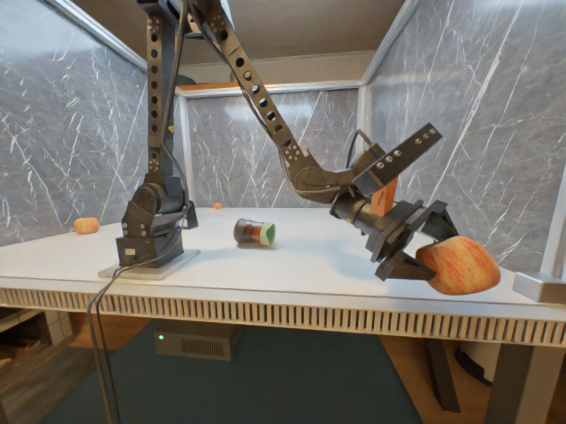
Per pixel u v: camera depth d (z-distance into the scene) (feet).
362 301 0.949
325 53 6.011
